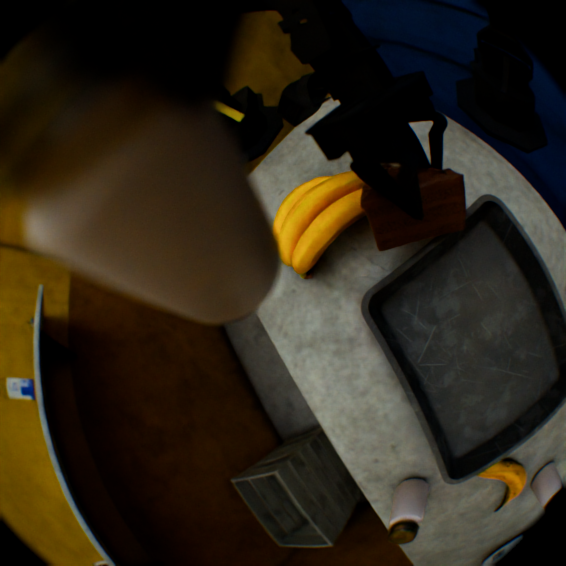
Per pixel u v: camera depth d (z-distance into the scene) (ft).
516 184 0.485
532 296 0.446
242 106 1.274
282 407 4.202
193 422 3.119
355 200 0.772
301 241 0.852
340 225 0.785
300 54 0.296
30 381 1.257
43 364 1.731
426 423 0.575
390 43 1.483
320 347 1.046
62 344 2.214
